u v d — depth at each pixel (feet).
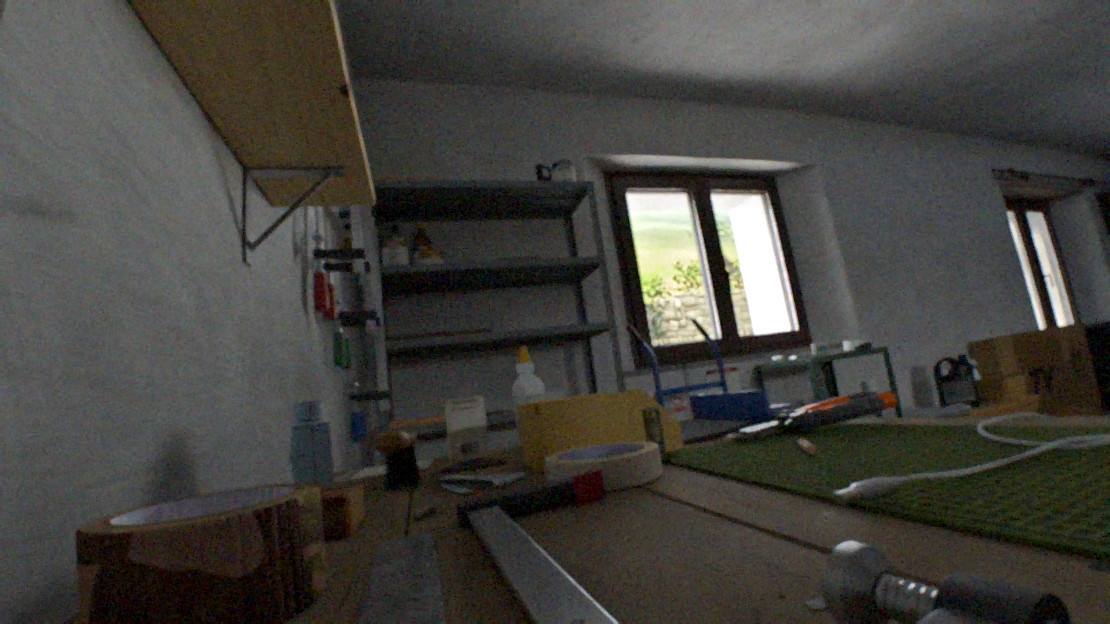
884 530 0.631
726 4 6.149
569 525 0.905
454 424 2.199
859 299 8.760
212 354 1.519
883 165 9.803
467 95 7.230
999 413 7.556
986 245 10.405
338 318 3.620
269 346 2.190
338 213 4.673
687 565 0.629
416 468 1.608
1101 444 0.727
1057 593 0.387
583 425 1.565
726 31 6.672
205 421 1.420
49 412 0.772
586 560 0.704
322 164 2.048
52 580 0.735
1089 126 11.152
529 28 6.257
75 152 0.903
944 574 0.475
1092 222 12.508
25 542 0.688
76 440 0.837
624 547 0.738
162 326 1.208
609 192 8.321
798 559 0.589
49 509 0.750
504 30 6.224
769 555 0.618
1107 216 12.590
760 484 0.990
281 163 1.985
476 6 5.772
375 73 6.706
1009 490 0.658
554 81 7.455
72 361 0.848
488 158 7.128
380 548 0.886
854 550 0.411
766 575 0.559
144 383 1.096
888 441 1.182
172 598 0.509
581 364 6.904
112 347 0.980
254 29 1.270
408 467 1.583
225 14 1.200
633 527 0.836
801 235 9.252
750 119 8.894
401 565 0.772
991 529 0.539
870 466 0.961
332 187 2.269
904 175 9.966
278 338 2.344
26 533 0.692
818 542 0.633
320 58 1.428
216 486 1.461
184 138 1.423
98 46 0.979
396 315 6.290
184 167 1.417
